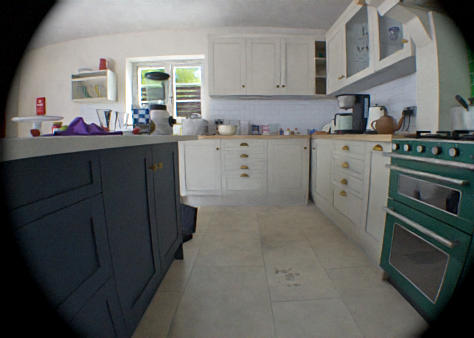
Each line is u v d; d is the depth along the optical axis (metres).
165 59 3.209
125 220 0.800
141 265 0.908
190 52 3.060
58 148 0.329
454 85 1.111
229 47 2.756
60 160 0.482
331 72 2.650
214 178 2.687
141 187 0.946
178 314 1.023
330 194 2.121
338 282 1.260
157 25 2.868
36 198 0.412
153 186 1.058
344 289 1.192
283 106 3.161
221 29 3.032
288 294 1.178
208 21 2.841
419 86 1.267
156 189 1.095
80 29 2.701
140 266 0.898
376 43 1.655
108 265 0.658
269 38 2.745
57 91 3.069
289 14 2.671
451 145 0.750
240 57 2.773
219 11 2.595
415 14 1.088
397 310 0.977
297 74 2.810
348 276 1.312
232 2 2.403
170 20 2.757
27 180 0.389
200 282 1.289
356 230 1.596
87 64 3.039
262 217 2.363
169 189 1.312
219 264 1.489
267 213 2.483
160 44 3.037
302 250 1.664
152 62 3.248
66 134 0.524
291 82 2.820
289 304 1.099
